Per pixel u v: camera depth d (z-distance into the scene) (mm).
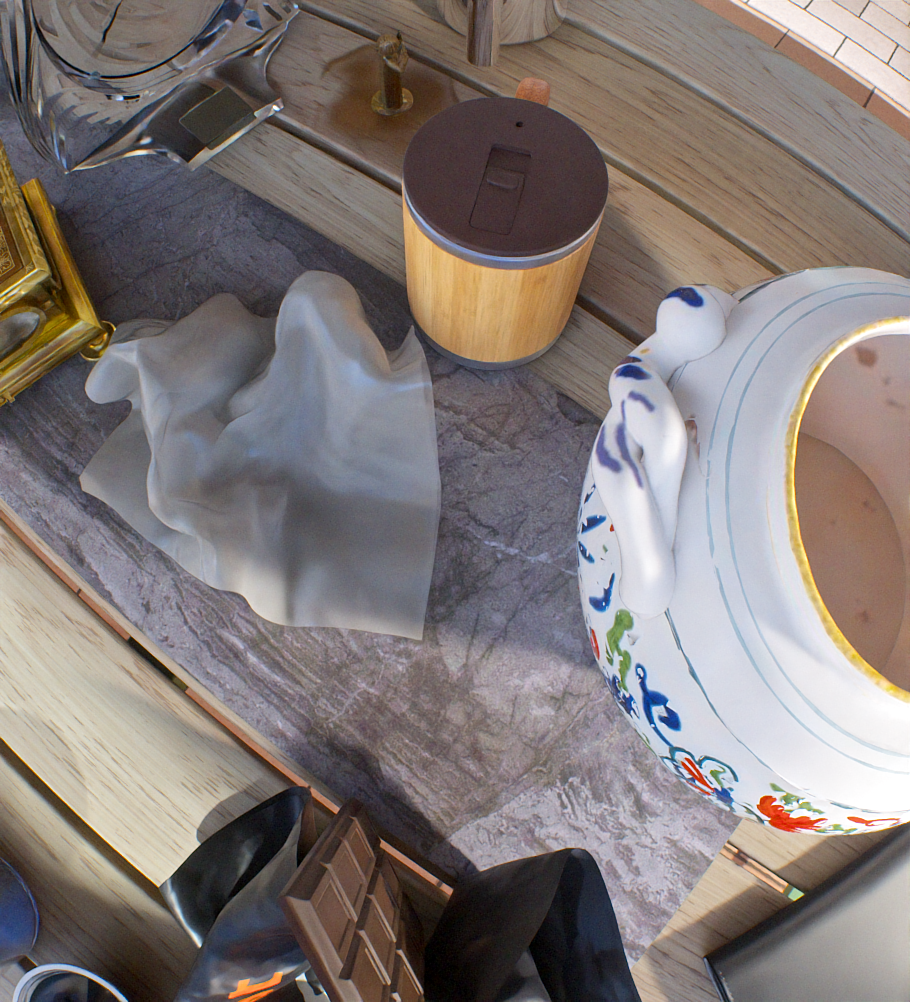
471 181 282
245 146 414
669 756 231
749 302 224
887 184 412
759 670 192
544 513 366
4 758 342
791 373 206
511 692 349
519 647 353
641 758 342
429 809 338
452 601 357
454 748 343
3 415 379
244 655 352
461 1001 246
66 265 366
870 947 298
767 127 419
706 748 212
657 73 426
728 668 197
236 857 313
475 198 280
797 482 353
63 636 355
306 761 342
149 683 350
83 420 377
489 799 338
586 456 372
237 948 237
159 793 339
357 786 340
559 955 287
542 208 279
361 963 188
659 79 425
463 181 282
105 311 390
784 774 197
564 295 323
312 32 434
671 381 224
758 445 202
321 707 347
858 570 343
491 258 279
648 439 200
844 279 219
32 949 319
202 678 350
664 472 200
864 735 185
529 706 347
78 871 330
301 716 347
